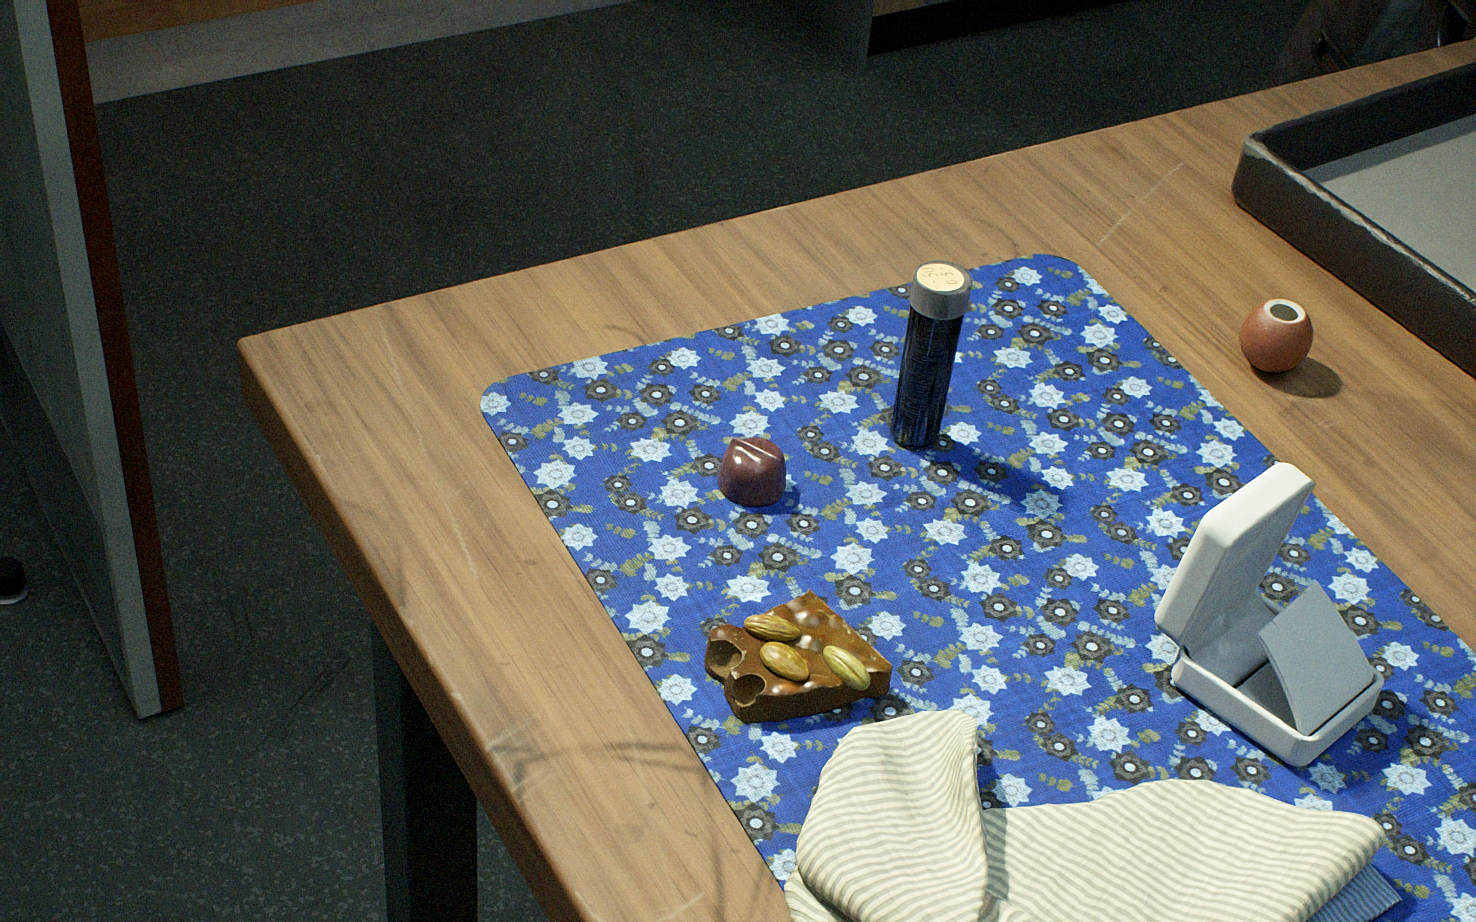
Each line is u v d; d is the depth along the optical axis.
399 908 1.103
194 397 2.222
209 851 1.780
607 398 0.870
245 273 2.392
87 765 1.839
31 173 1.518
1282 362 0.903
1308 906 0.674
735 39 2.873
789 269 0.951
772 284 0.941
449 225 2.493
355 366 0.875
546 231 2.499
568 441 0.847
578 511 0.816
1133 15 3.010
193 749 1.862
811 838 0.682
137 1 2.829
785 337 0.910
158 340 2.289
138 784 1.828
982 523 0.829
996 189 1.013
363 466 0.829
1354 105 1.028
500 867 1.790
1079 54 2.914
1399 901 0.699
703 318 0.918
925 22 2.876
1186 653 0.763
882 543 0.816
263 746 1.871
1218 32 2.991
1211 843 0.707
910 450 0.859
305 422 0.846
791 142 2.687
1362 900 0.694
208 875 1.761
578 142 2.650
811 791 0.719
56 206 1.494
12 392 1.994
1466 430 0.899
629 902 0.680
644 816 0.707
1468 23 1.413
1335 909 0.691
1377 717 0.766
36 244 1.595
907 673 0.765
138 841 1.782
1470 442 0.893
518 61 2.786
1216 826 0.714
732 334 0.909
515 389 0.870
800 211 0.986
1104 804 0.718
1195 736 0.752
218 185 2.519
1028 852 0.700
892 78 2.827
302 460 0.838
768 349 0.903
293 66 2.734
